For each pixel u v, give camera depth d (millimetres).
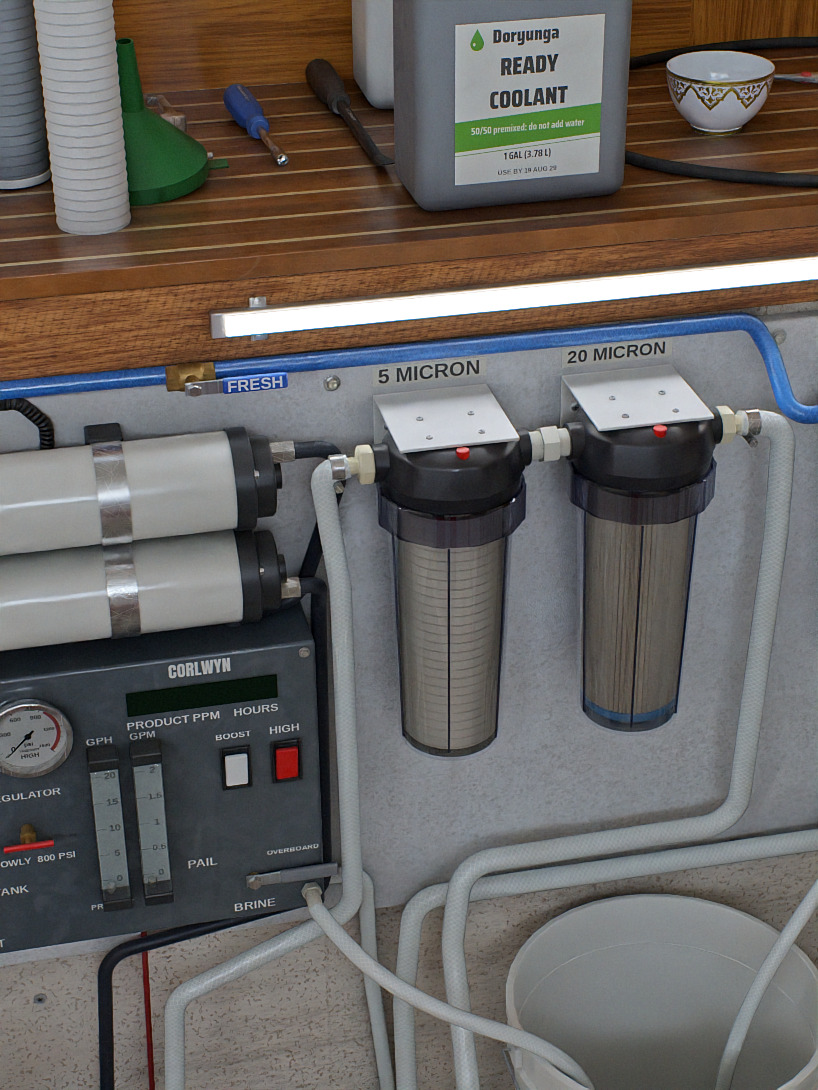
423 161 1667
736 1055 1930
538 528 1802
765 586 1796
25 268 1597
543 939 1976
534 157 1679
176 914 1825
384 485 1647
